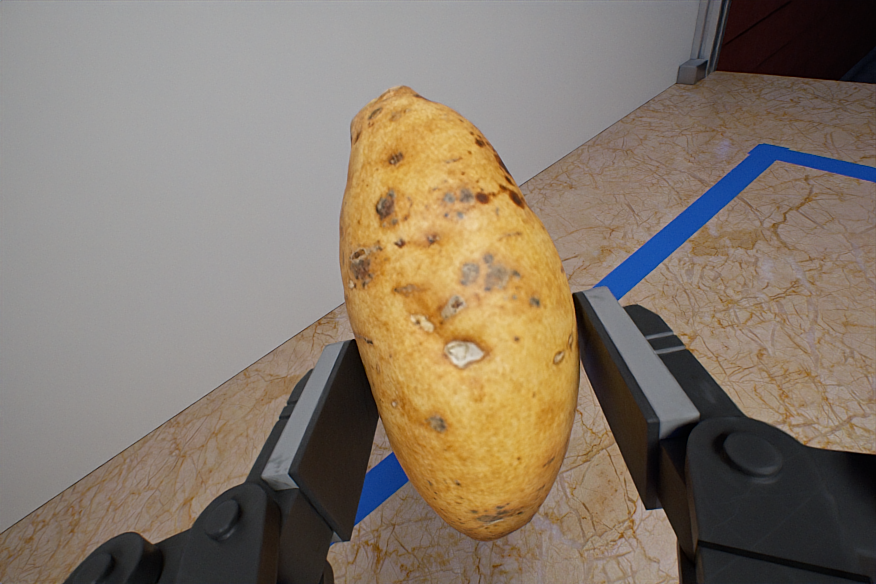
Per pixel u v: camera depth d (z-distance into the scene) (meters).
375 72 0.407
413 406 0.064
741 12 0.944
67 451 0.414
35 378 0.361
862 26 1.605
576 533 0.274
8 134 0.273
